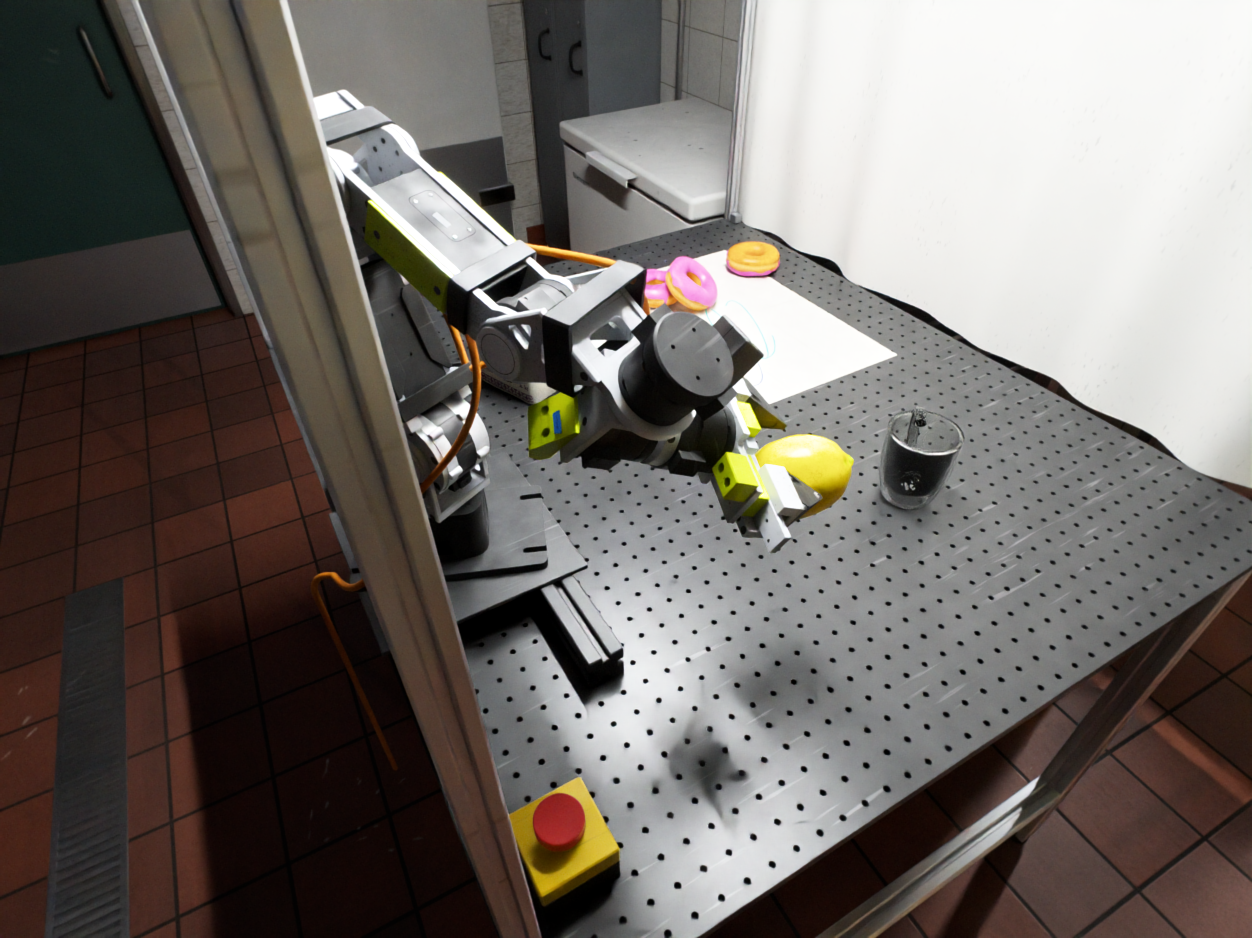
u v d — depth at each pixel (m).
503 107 3.129
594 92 2.628
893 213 1.240
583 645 0.720
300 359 0.146
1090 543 0.856
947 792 1.506
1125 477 0.941
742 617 0.790
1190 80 0.835
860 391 1.099
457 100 2.939
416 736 1.633
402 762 1.588
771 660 0.748
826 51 1.241
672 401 0.463
